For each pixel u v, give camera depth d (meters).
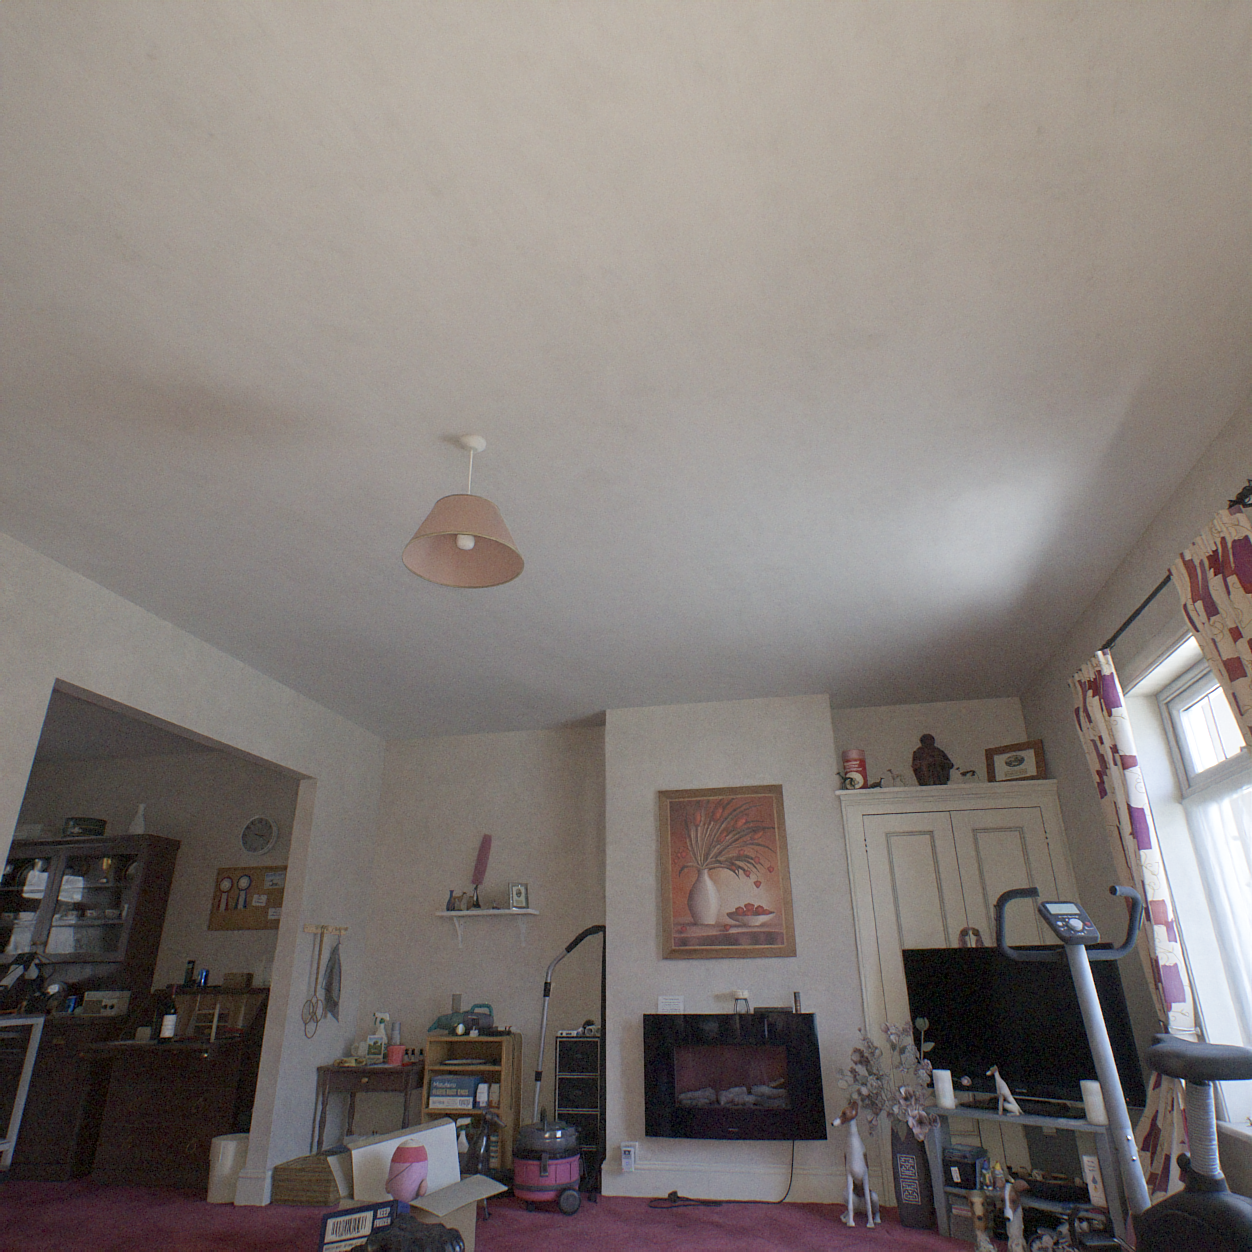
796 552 3.387
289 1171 4.293
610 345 2.257
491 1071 4.978
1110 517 3.157
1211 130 1.699
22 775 3.142
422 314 2.142
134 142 1.692
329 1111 4.902
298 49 1.527
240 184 1.785
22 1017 4.998
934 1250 3.430
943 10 1.480
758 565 3.491
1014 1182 3.420
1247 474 2.526
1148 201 1.855
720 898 4.770
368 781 5.692
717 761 5.092
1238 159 1.761
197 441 2.635
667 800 5.041
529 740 5.768
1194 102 1.643
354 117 1.649
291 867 4.905
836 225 1.903
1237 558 2.323
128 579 3.534
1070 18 1.495
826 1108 4.295
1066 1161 3.653
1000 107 1.648
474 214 1.863
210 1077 4.853
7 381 2.360
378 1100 5.075
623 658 4.499
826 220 1.890
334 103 1.622
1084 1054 3.543
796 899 4.705
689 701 5.228
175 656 3.989
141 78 1.572
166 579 3.539
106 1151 4.811
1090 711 3.536
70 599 3.426
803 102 1.633
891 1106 3.843
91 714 5.314
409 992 5.282
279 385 2.391
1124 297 2.120
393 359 2.297
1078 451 2.750
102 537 3.196
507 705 5.255
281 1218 4.022
